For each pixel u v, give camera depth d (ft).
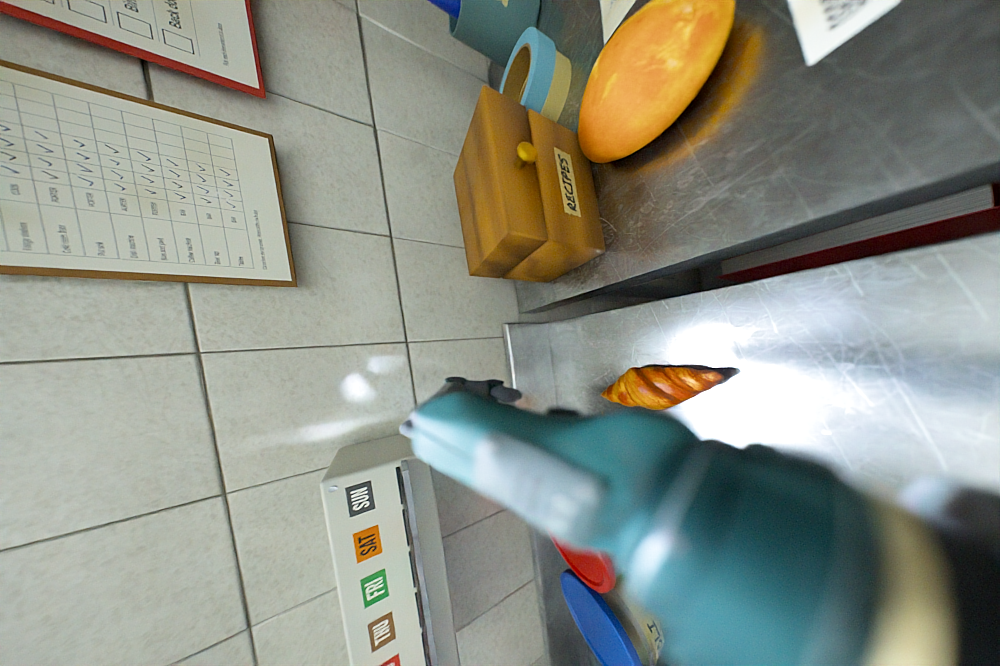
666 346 0.777
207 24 0.718
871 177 0.348
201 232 0.702
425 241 1.080
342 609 0.666
